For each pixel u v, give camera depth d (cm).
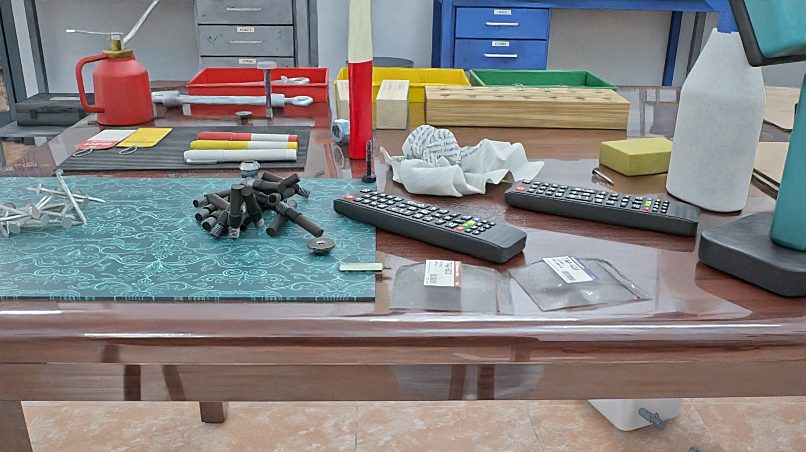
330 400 62.3
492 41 298.6
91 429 155.0
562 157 93.1
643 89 139.1
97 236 65.1
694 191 75.8
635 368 62.1
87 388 61.0
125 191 76.8
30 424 156.0
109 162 86.4
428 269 57.0
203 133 94.3
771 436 156.6
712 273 60.6
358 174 84.7
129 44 349.3
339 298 54.9
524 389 62.5
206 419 156.8
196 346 51.3
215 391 61.5
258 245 63.8
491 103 106.4
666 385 62.9
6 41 346.6
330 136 100.9
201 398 61.8
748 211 75.2
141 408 162.5
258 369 60.8
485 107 106.6
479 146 82.4
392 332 51.7
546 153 94.7
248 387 61.5
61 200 73.8
